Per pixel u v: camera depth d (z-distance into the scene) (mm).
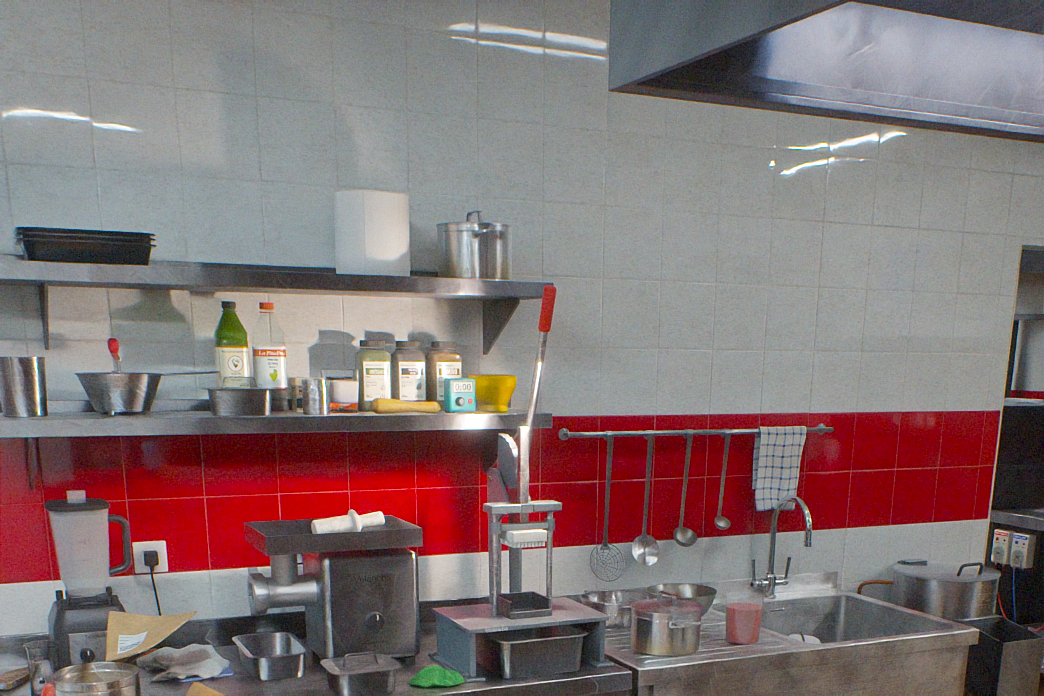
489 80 3182
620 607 3443
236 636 3095
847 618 4057
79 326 2905
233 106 2926
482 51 3154
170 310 2986
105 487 3030
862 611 3988
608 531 3713
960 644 3553
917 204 3898
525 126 3258
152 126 2860
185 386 3050
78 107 2782
